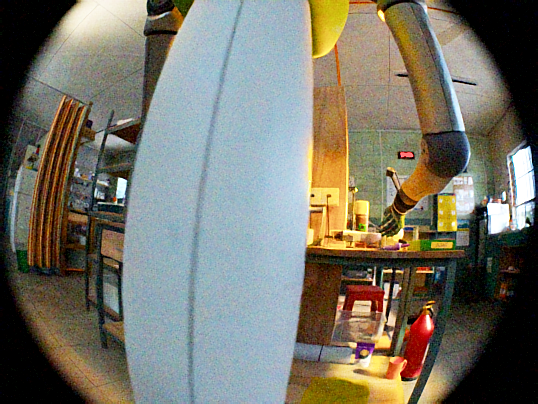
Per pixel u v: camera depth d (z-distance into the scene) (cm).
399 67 218.0
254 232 14.0
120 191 840.4
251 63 15.3
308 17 21.2
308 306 121.2
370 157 372.2
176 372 11.8
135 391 13.0
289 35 17.4
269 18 16.5
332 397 65.2
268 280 14.2
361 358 89.8
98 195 580.3
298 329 120.4
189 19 17.9
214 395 11.7
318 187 131.3
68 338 87.9
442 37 119.5
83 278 221.6
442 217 287.8
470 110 242.4
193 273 12.8
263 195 14.6
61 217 204.0
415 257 53.1
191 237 13.1
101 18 154.7
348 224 338.9
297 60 17.7
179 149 14.1
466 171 298.5
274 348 14.3
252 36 15.7
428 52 25.7
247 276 13.6
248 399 12.5
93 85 283.1
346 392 67.7
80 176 516.9
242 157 14.3
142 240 13.9
